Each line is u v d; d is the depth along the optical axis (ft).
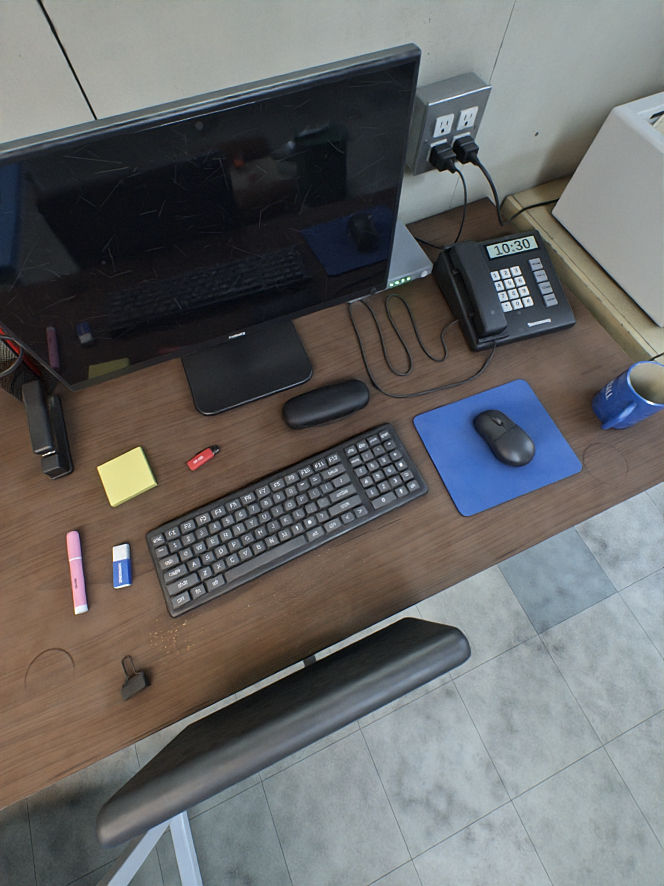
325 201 1.645
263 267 1.806
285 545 1.997
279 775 3.624
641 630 4.027
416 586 1.974
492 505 2.110
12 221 1.291
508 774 3.598
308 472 2.127
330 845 3.432
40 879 3.379
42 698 1.817
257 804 3.547
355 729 3.748
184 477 2.213
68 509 2.154
